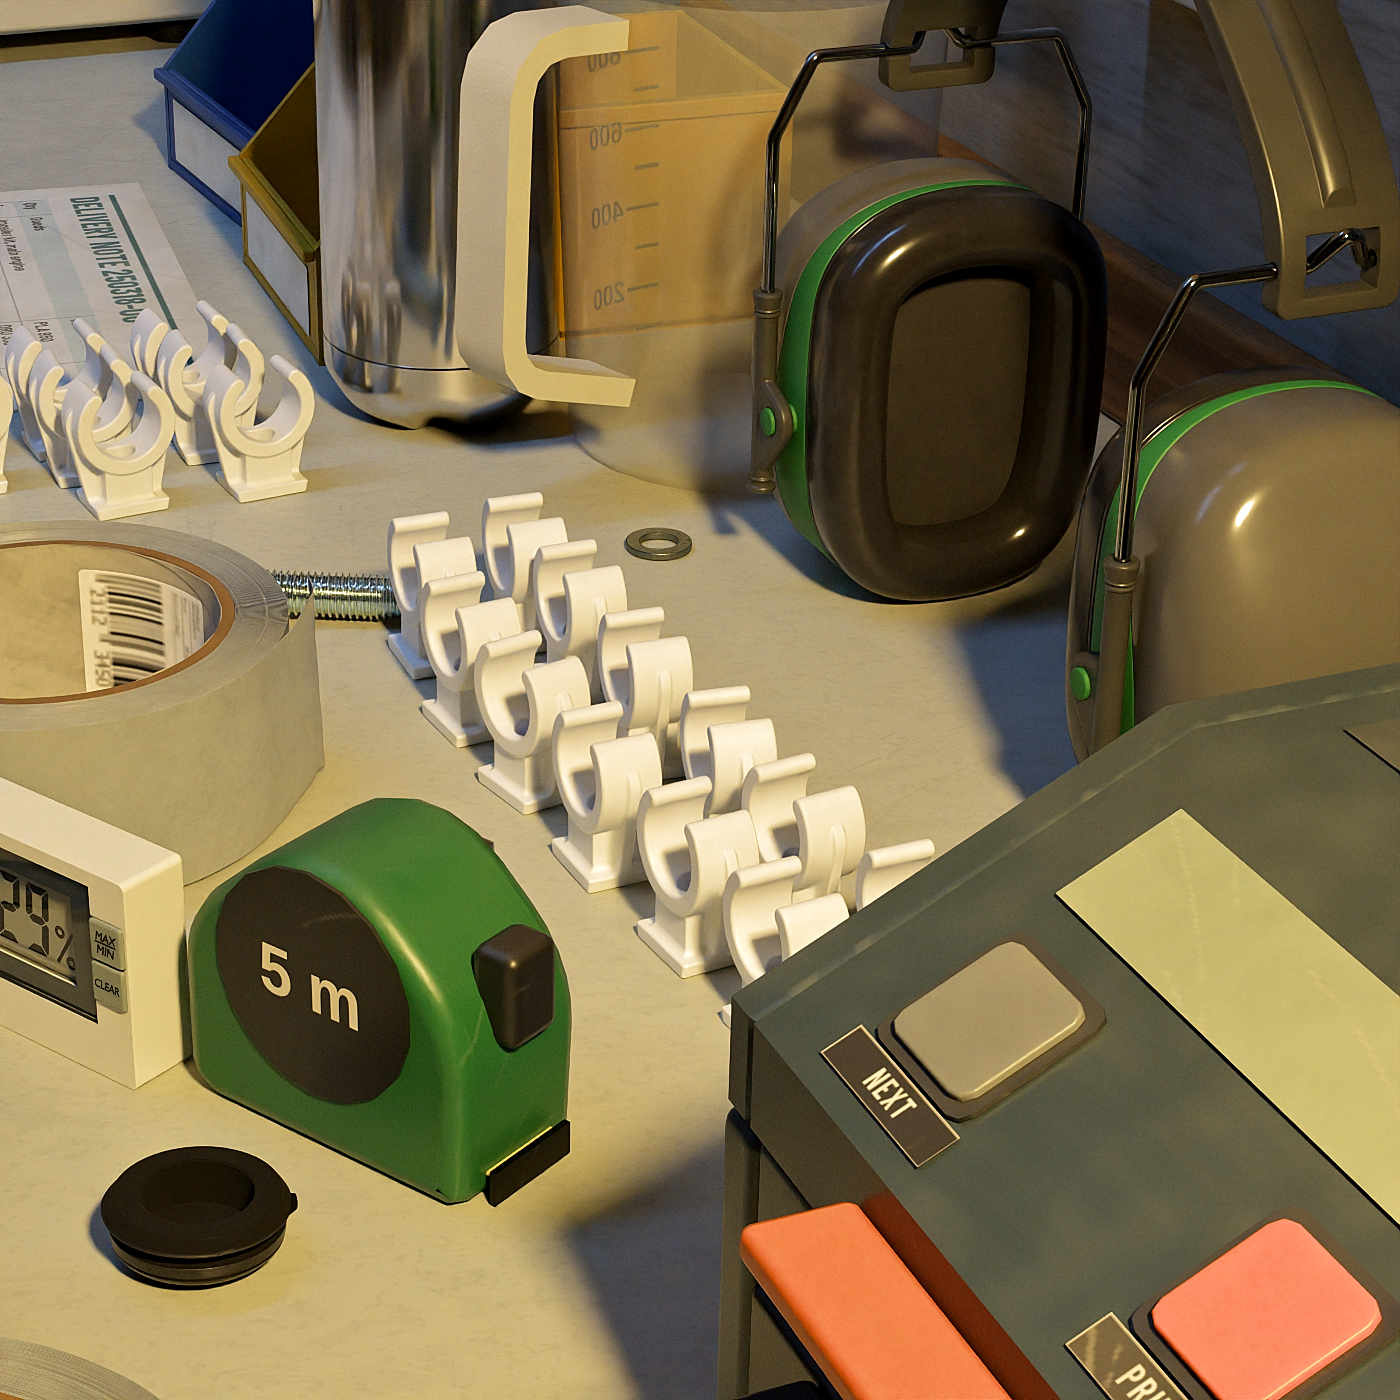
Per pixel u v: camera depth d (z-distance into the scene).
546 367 0.872
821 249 0.797
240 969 0.602
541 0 0.884
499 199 0.836
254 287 1.046
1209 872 0.443
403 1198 0.596
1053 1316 0.395
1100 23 0.967
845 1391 0.401
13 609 0.753
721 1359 0.494
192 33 1.139
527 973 0.577
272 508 0.884
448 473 0.909
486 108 0.830
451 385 0.917
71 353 0.985
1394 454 0.661
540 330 0.927
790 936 0.622
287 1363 0.552
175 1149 0.587
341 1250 0.581
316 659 0.734
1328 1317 0.375
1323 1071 0.407
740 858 0.657
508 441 0.931
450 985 0.577
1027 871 0.460
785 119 0.788
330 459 0.916
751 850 0.658
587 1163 0.608
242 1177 0.583
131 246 1.077
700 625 0.822
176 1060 0.633
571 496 0.896
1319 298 0.652
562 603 0.785
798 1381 0.458
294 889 0.583
